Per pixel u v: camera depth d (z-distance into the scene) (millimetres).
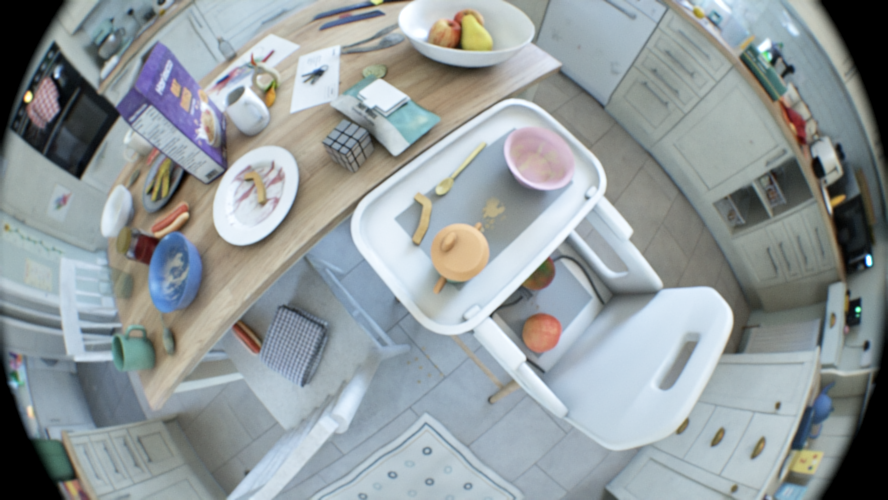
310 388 624
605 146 1360
